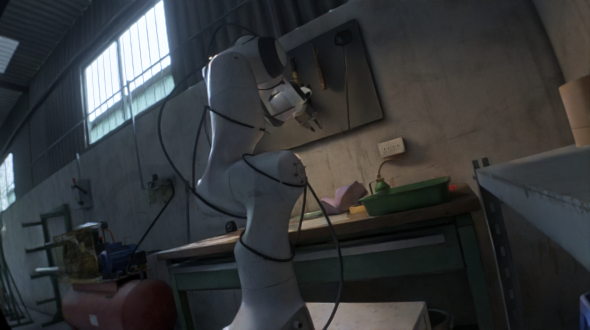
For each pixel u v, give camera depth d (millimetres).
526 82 1179
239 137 574
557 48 1069
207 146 2068
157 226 2348
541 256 1149
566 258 1098
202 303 2109
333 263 961
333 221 1007
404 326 521
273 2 1805
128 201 2551
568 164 232
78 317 1984
